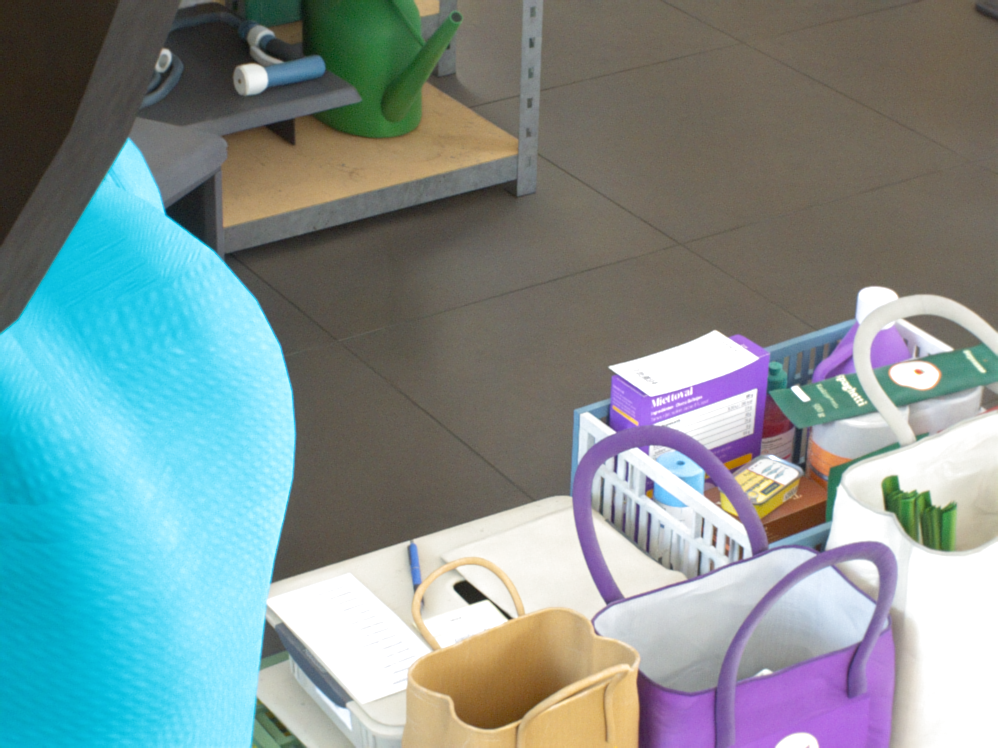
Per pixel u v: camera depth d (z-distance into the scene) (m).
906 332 3.036
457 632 2.568
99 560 0.144
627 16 4.587
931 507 2.493
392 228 3.774
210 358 0.162
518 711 2.427
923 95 4.291
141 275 0.158
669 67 4.373
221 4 3.911
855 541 2.527
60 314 0.154
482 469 3.164
